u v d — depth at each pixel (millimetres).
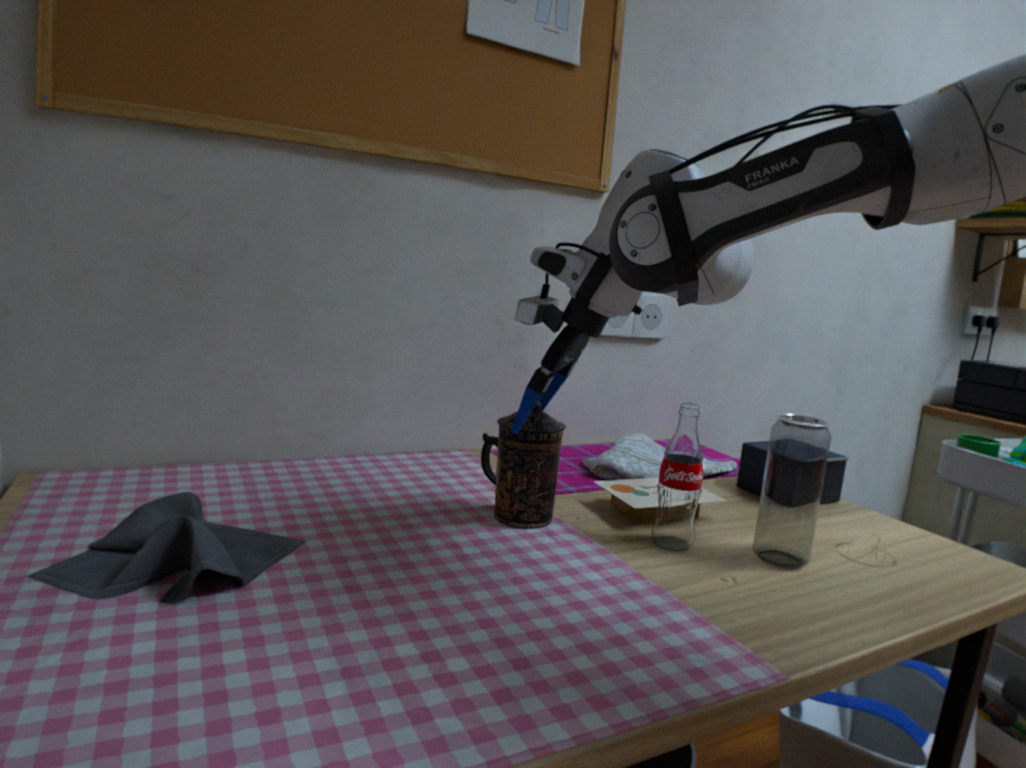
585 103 1100
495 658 510
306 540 697
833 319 1521
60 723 389
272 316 937
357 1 902
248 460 958
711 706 471
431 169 1008
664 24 1157
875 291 1579
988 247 1795
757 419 1458
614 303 703
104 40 772
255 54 855
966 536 1488
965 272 1759
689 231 548
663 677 502
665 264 560
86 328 830
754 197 525
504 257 1093
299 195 924
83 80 770
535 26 1032
